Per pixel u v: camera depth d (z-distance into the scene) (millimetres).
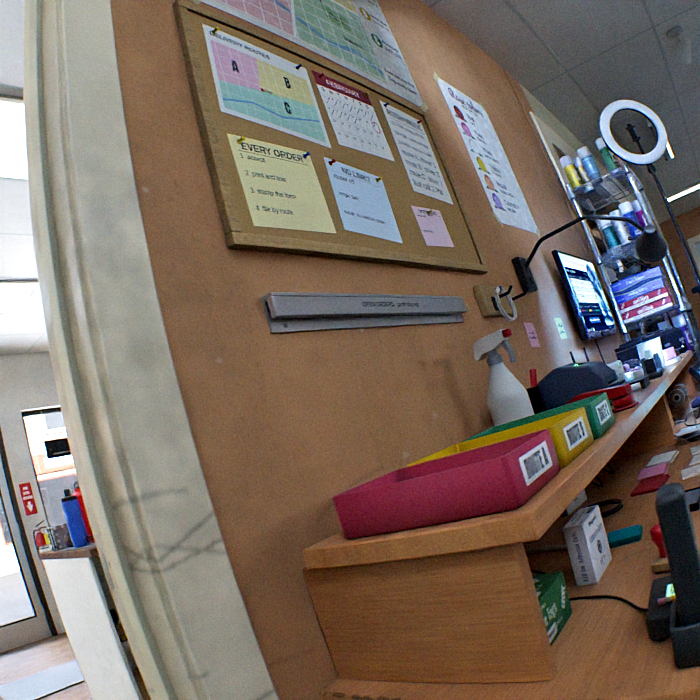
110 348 580
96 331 580
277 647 620
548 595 593
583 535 709
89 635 1985
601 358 2177
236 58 942
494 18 2349
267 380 766
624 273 2675
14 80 1789
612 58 2913
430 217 1312
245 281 797
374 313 979
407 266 1170
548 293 1879
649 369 1484
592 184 2612
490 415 1233
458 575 546
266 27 1082
